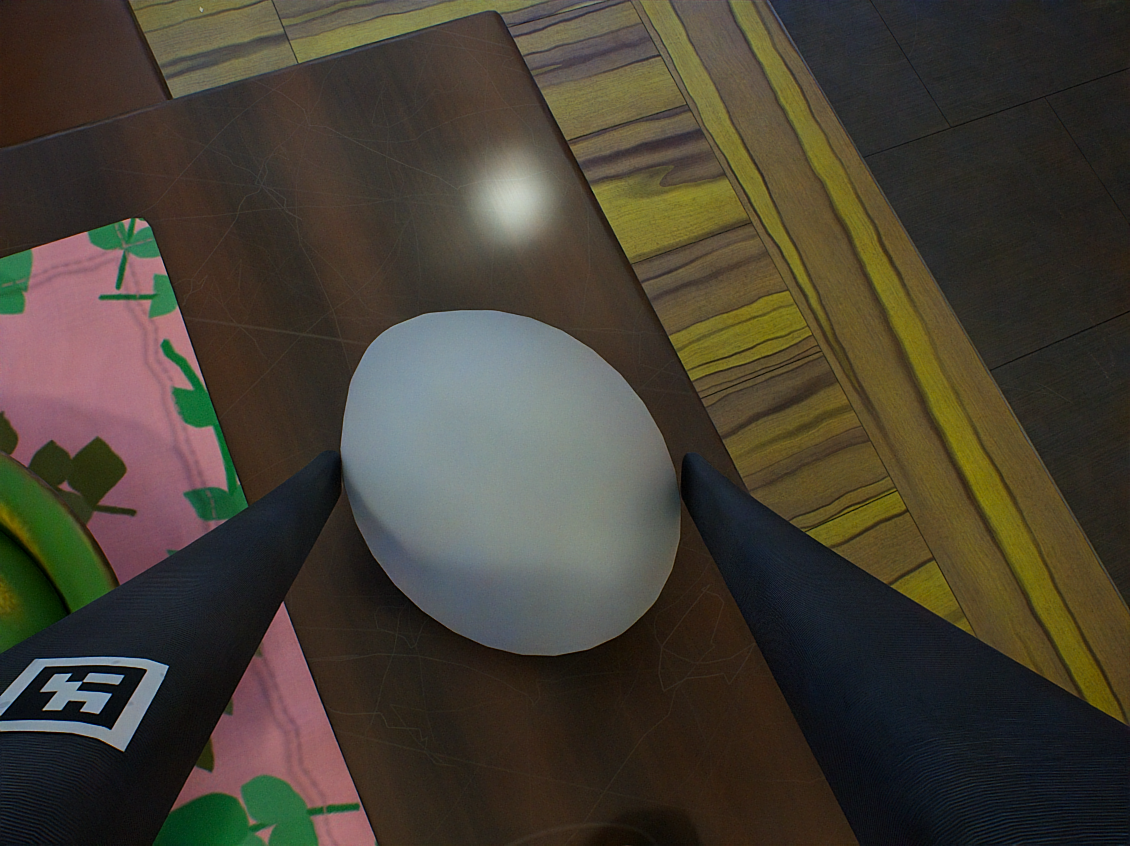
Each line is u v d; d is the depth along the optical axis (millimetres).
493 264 230
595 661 202
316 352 217
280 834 183
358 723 192
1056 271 1152
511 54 251
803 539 130
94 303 214
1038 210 1179
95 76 556
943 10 1270
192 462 204
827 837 196
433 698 195
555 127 246
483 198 236
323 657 195
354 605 200
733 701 203
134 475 202
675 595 209
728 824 194
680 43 1195
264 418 211
